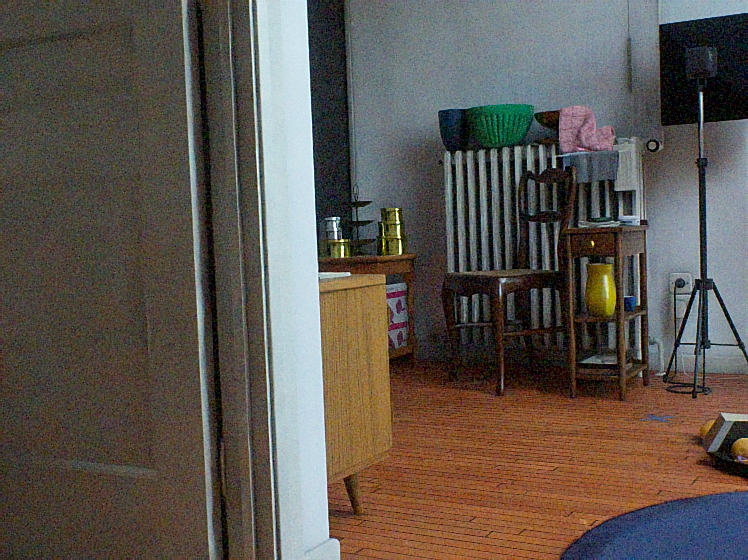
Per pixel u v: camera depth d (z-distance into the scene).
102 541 1.812
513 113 4.052
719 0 3.858
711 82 3.555
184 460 1.704
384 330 2.189
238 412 1.678
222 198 1.677
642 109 4.041
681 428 2.966
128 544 1.782
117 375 1.769
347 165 4.748
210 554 1.696
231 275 1.664
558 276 3.725
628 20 4.015
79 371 1.813
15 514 1.918
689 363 4.005
